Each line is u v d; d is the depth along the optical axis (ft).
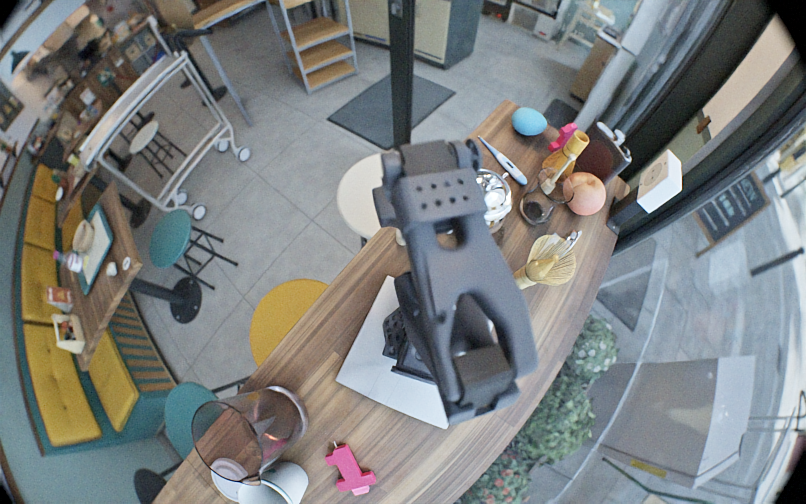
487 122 1.588
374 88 6.091
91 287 1.988
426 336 0.615
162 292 3.636
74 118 5.472
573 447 1.751
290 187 5.130
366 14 5.740
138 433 2.612
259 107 6.135
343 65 6.290
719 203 3.241
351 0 5.453
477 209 0.463
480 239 0.480
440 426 0.995
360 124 5.623
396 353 1.061
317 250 4.658
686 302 3.963
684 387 1.520
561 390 2.172
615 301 4.116
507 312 0.452
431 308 0.477
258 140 5.666
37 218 2.600
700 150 0.834
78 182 2.647
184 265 4.641
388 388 1.060
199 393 1.895
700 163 0.870
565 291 1.205
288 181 5.184
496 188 1.051
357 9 5.697
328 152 5.396
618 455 2.068
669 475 1.111
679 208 1.130
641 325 3.926
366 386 1.065
